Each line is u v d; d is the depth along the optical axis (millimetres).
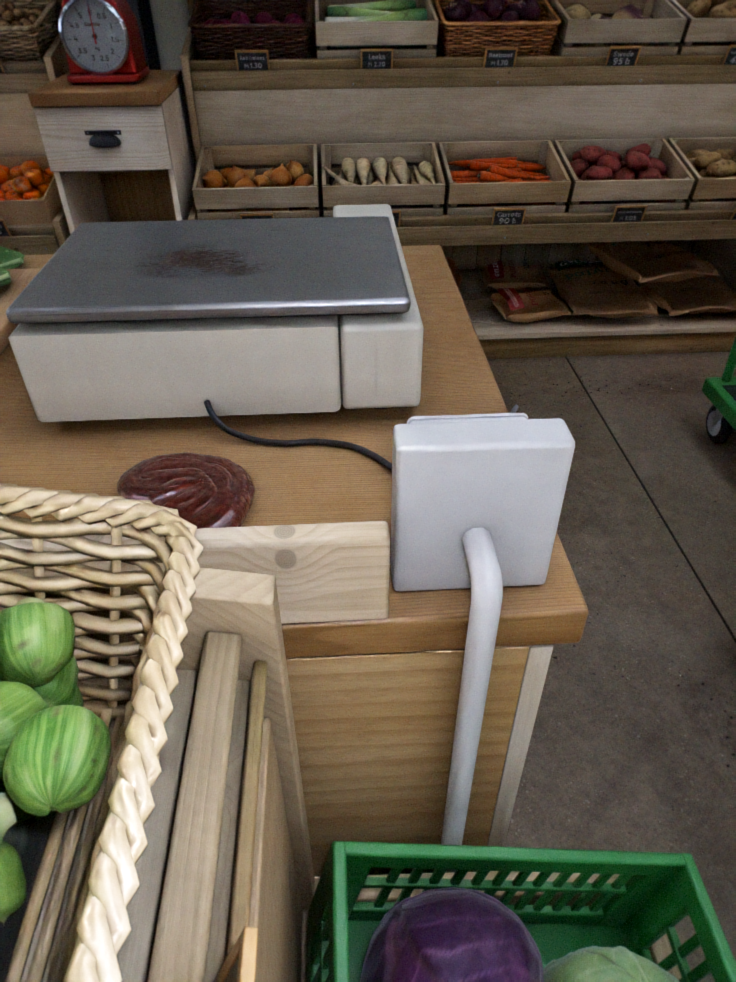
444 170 2257
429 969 461
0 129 2276
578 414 2289
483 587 424
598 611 1613
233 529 430
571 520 1868
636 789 1273
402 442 417
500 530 457
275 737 439
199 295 600
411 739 561
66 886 288
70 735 214
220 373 622
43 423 665
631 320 2602
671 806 1248
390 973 471
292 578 439
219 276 634
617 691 1441
